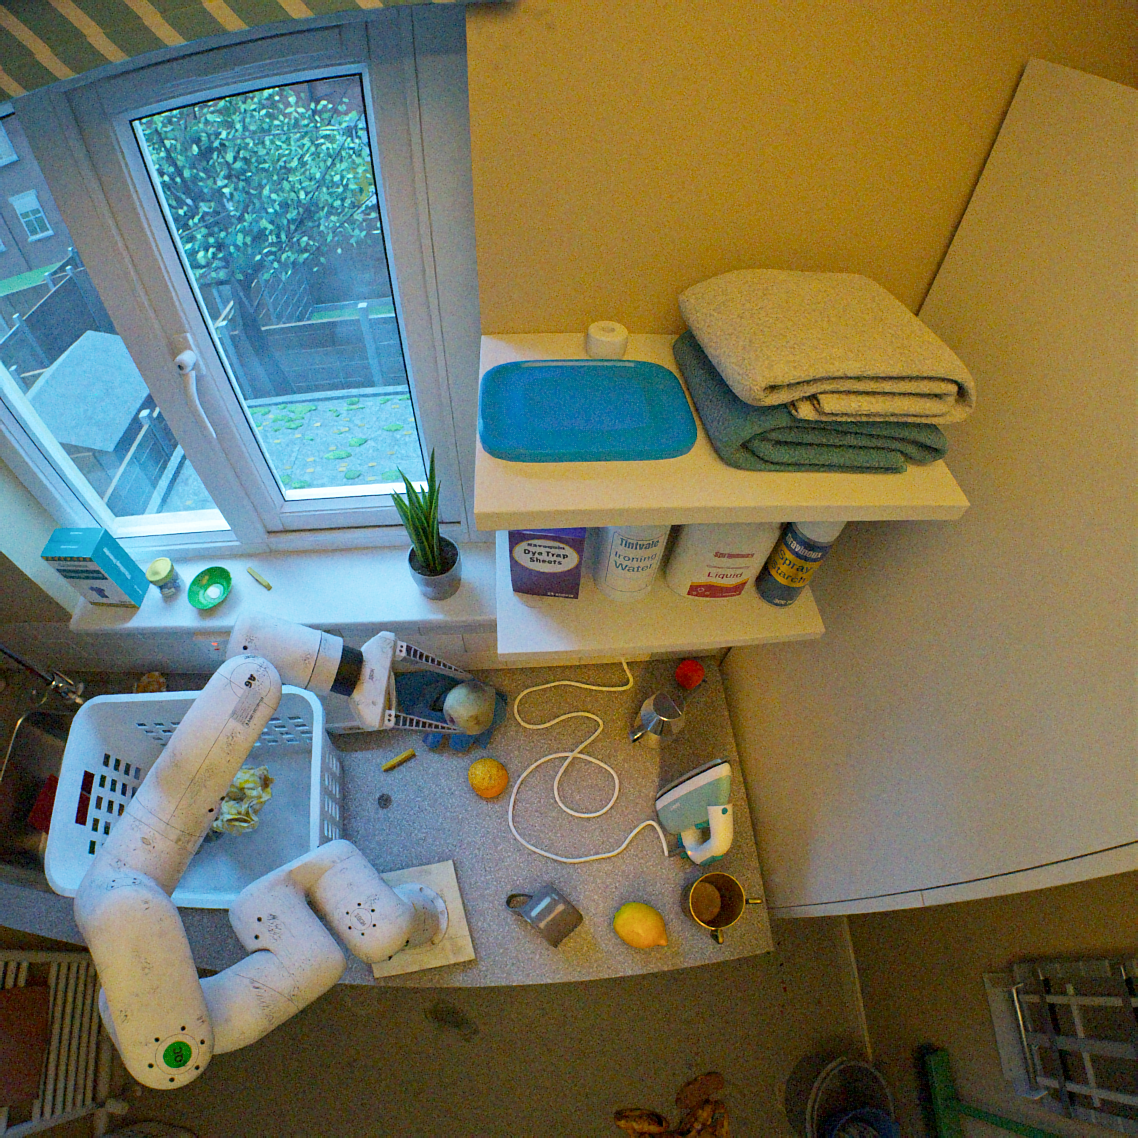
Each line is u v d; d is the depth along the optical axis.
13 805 0.888
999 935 0.860
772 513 0.403
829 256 0.456
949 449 0.477
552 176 0.392
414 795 0.967
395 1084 1.232
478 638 1.014
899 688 0.575
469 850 0.914
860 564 0.657
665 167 0.389
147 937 0.326
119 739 0.849
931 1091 0.863
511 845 0.923
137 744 0.888
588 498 0.390
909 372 0.344
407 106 0.421
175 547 0.933
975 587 0.452
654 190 0.406
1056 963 0.672
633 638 0.664
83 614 0.867
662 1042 1.344
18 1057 0.733
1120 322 0.266
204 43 0.330
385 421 3.602
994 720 0.421
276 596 0.917
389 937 0.564
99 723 0.804
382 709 0.647
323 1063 1.245
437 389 0.735
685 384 0.477
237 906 0.510
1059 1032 0.618
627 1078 1.276
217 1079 1.160
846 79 0.317
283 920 0.511
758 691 0.992
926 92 0.316
